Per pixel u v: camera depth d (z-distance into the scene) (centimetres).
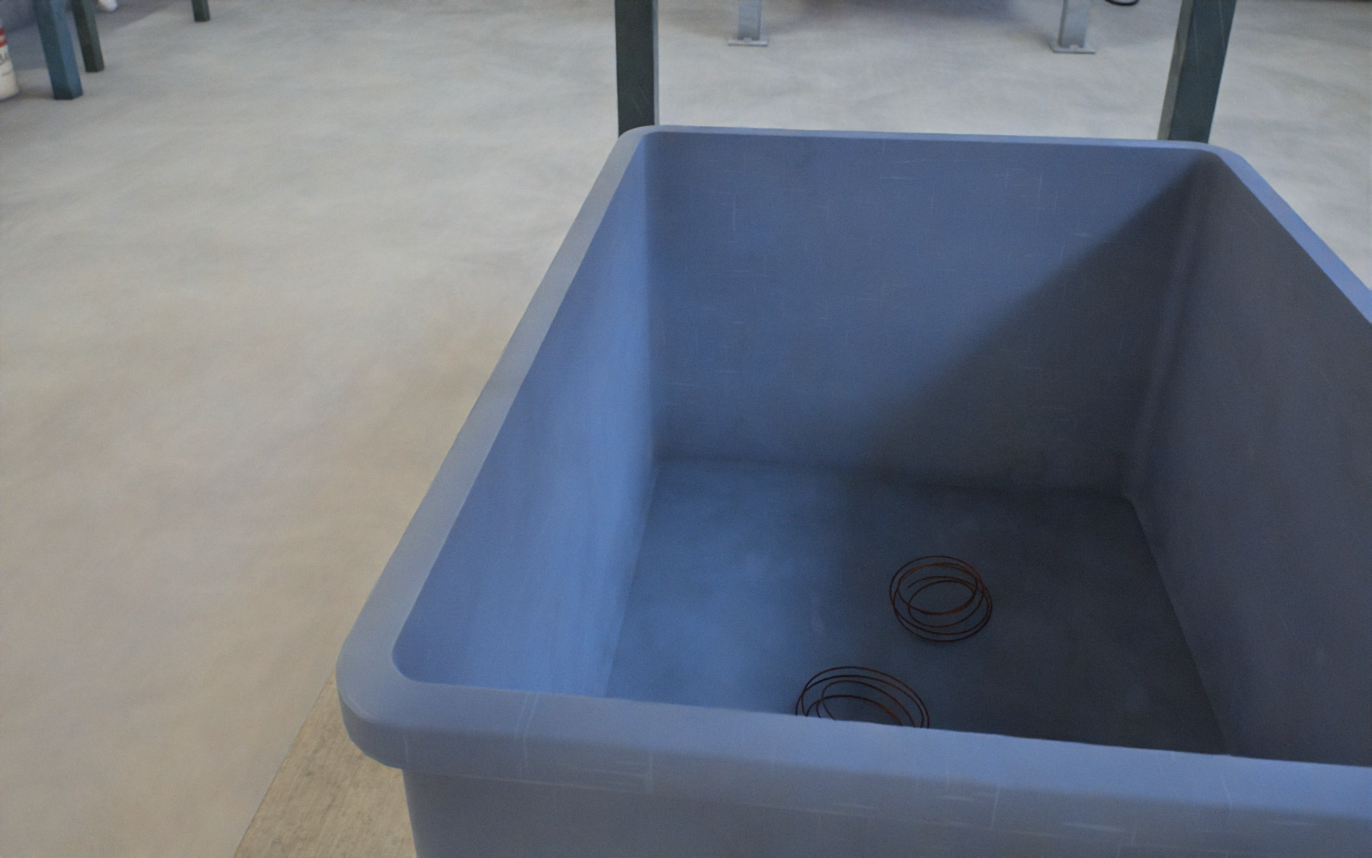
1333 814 20.3
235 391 119.1
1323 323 40.5
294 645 85.7
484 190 172.4
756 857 24.0
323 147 190.4
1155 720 47.2
